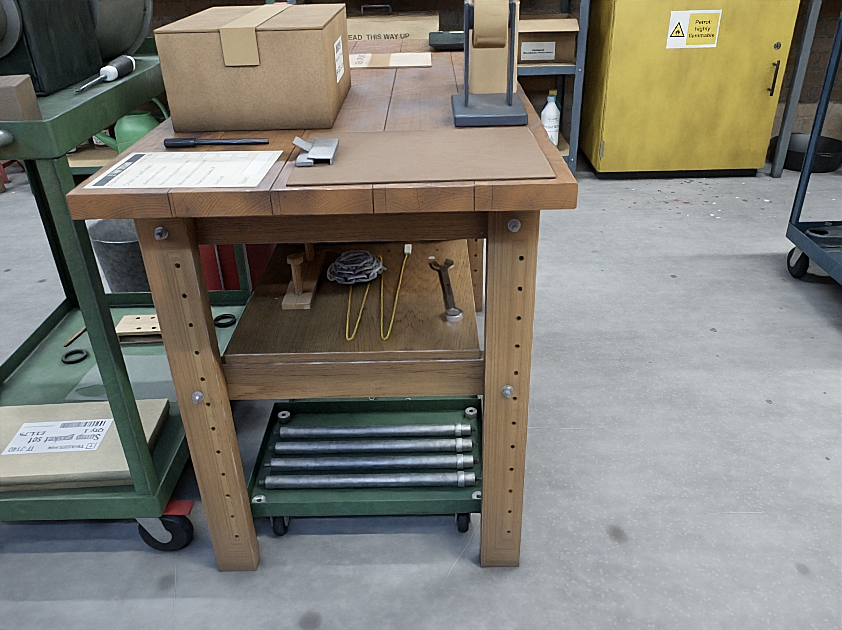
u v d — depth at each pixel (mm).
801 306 2088
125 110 1110
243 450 1573
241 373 1104
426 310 1196
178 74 1015
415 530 1353
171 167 898
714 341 1928
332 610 1199
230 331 1761
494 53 1191
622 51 2848
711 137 3020
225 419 1107
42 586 1259
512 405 1092
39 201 1736
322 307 1214
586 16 2793
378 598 1218
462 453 1422
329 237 990
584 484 1452
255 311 1208
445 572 1264
